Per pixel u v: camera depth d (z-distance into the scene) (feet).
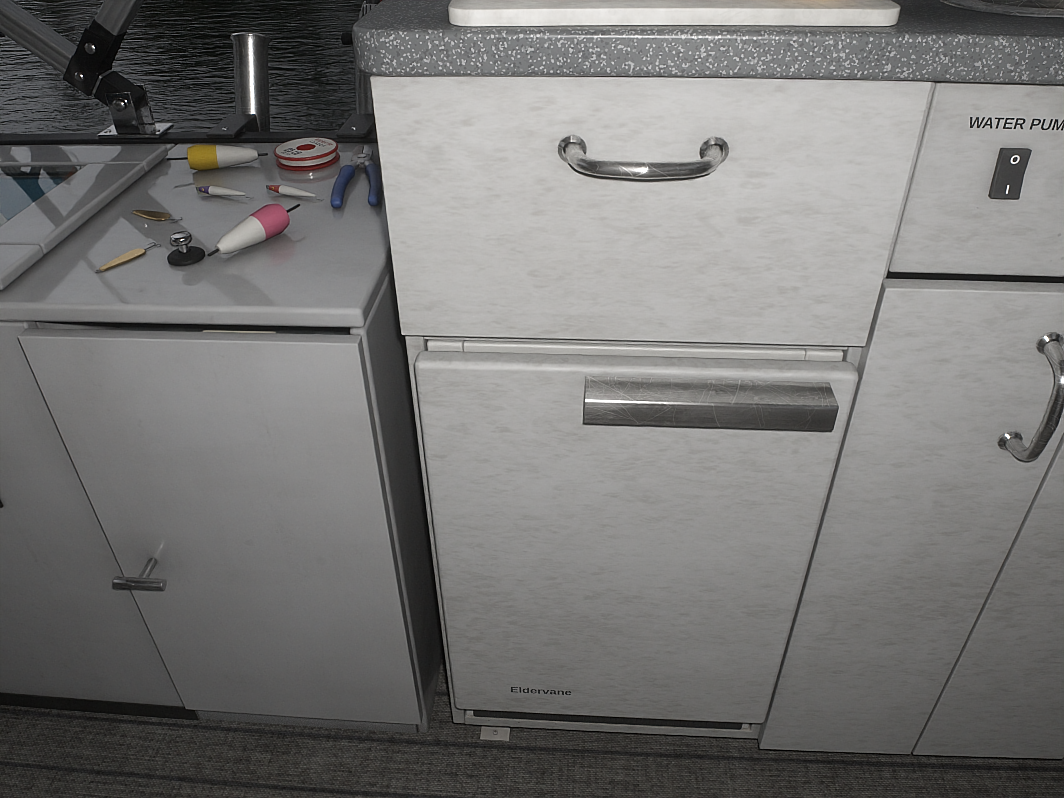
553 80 1.806
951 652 2.851
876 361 2.172
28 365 2.531
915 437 2.310
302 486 2.668
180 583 3.006
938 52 1.670
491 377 2.242
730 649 2.856
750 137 1.849
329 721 3.586
